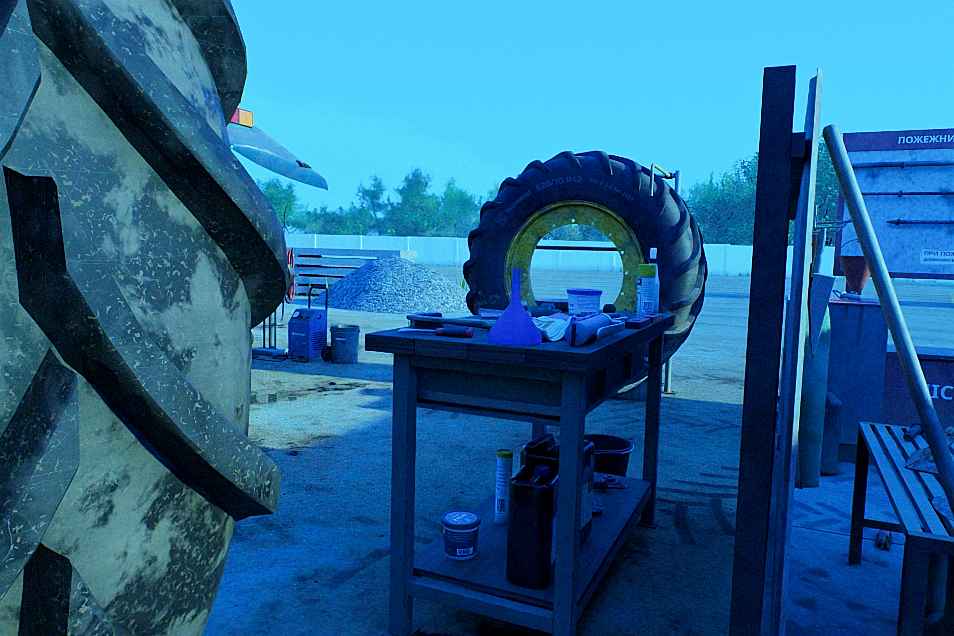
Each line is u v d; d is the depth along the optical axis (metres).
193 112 0.603
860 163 4.639
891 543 2.621
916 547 1.401
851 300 3.853
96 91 0.560
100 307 0.504
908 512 1.530
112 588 0.599
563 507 1.662
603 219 5.054
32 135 0.509
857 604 2.144
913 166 4.515
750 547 1.178
